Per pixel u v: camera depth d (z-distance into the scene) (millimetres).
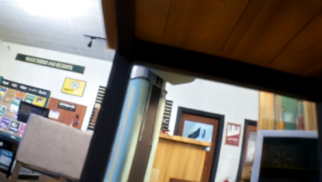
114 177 1050
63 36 5294
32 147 1921
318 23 332
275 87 500
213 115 4881
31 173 3191
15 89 5682
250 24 419
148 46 598
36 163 1886
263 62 513
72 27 4836
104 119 525
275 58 479
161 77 1250
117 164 1076
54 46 5885
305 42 388
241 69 536
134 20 517
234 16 419
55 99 5551
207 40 521
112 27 593
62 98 5562
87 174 478
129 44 526
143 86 1217
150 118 1204
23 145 1909
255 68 531
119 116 523
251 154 7464
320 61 418
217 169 4365
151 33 568
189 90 5234
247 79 523
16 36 5954
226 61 552
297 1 314
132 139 1113
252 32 437
